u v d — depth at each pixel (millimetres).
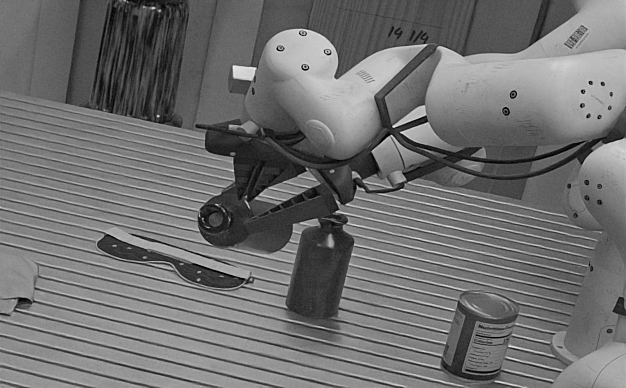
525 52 2010
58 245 2425
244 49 4075
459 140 1588
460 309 2171
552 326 2376
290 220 1975
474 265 2530
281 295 2365
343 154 1702
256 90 1763
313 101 1697
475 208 2730
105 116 2897
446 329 2327
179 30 3761
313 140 1714
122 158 2737
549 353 2300
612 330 2238
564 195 2166
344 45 4107
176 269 2386
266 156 1867
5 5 4166
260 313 2303
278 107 1755
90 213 2529
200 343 2204
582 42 1959
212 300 2319
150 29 3717
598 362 1423
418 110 1990
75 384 2077
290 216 1971
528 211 2746
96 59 4182
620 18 1938
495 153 4181
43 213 2508
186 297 2322
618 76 1504
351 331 2287
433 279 2468
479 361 2179
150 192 2627
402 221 2646
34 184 2603
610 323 2234
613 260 2201
